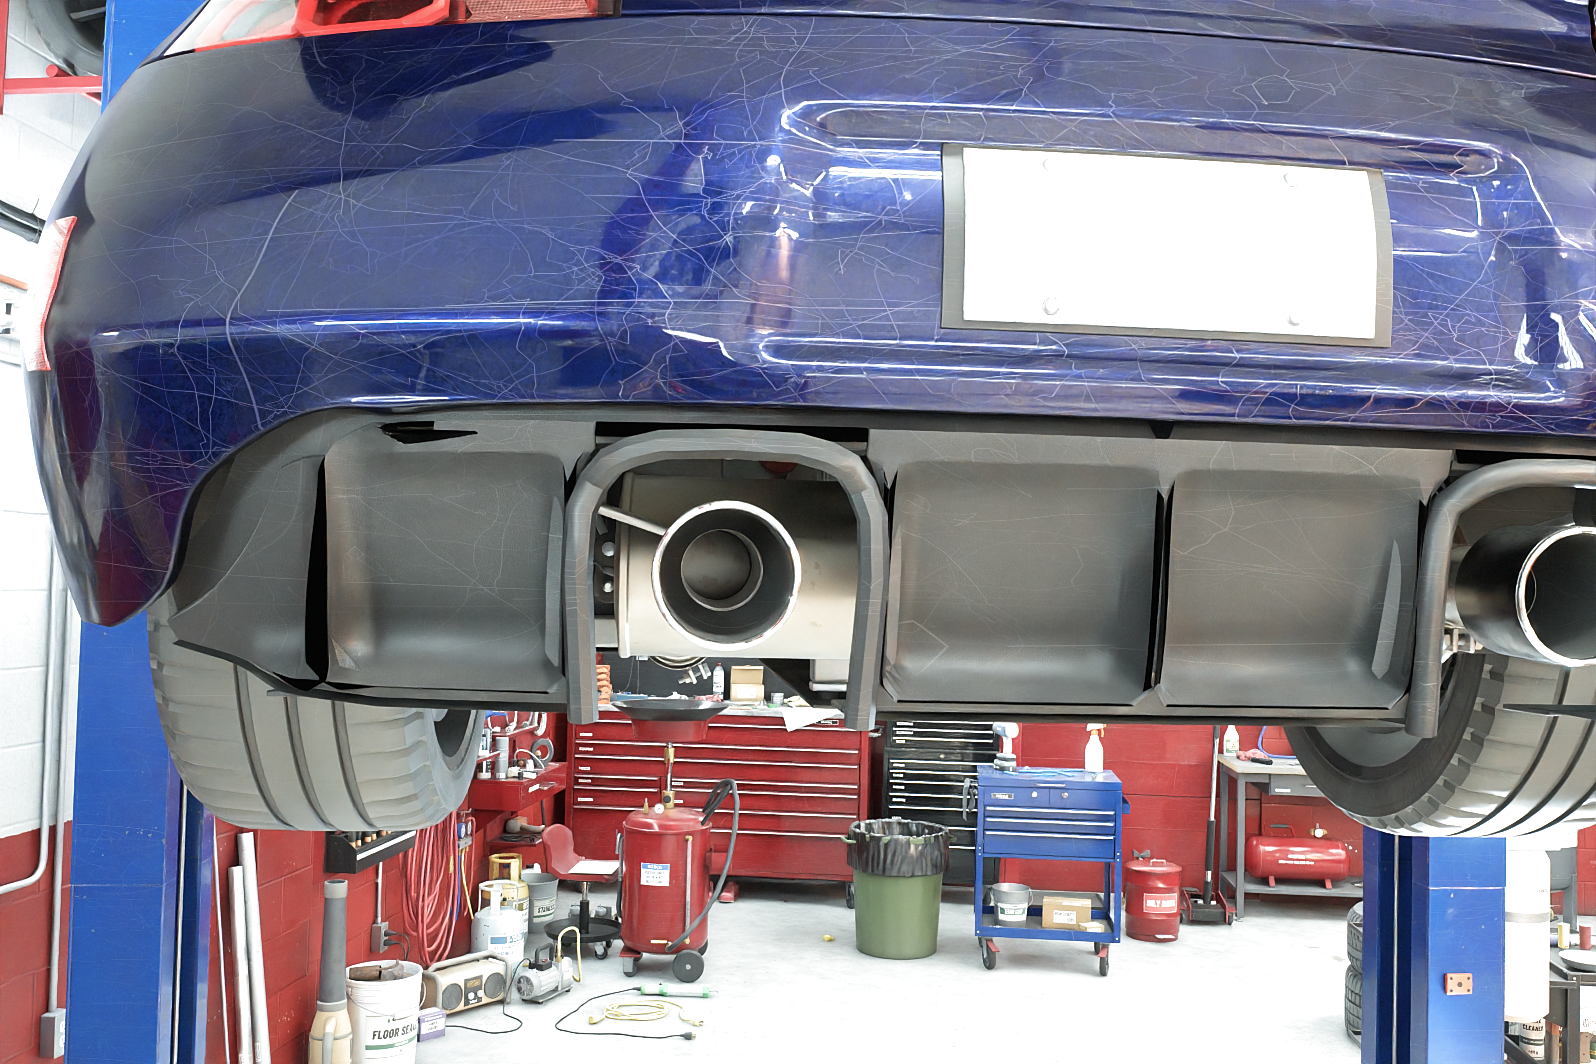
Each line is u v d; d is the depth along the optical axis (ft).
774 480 4.084
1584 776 5.408
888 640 3.161
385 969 16.349
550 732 26.051
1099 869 27.310
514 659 3.243
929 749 26.067
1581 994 20.777
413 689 3.149
